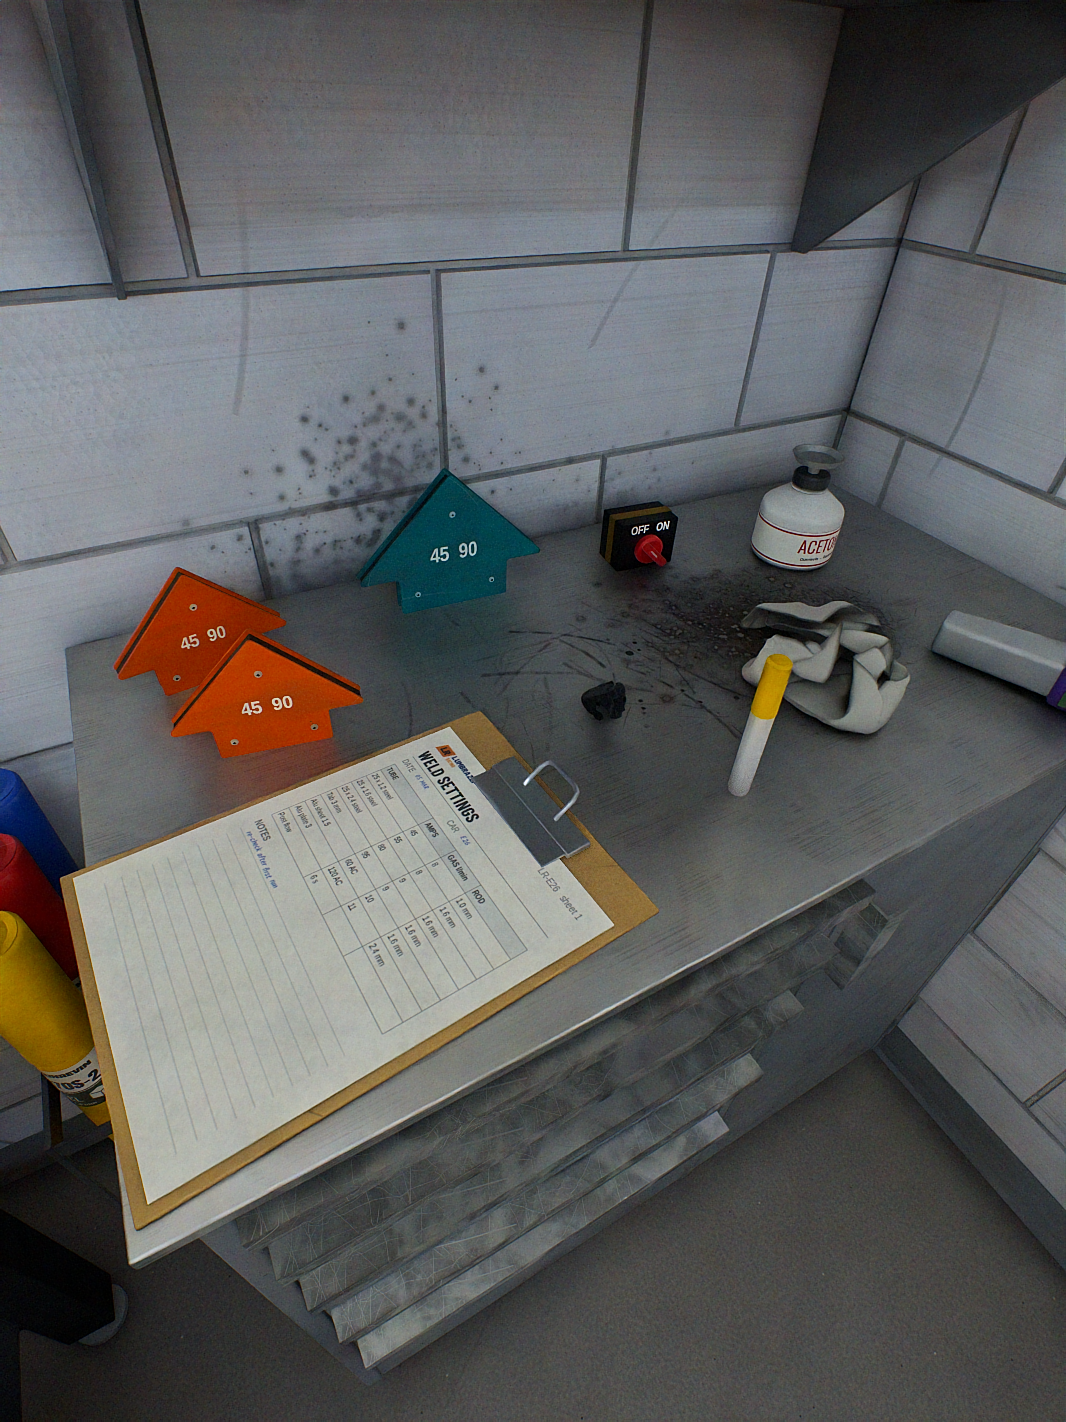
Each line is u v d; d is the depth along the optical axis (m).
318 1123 0.364
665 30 0.595
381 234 0.587
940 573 0.812
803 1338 1.003
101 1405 0.922
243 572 0.705
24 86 0.440
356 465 0.696
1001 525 0.844
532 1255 0.757
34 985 0.547
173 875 0.466
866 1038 1.118
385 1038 0.392
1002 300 0.770
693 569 0.798
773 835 0.517
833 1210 1.123
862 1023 1.010
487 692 0.625
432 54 0.531
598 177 0.642
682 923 0.460
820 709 0.614
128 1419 0.914
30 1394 0.926
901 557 0.837
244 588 0.716
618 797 0.539
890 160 0.660
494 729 0.584
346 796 0.523
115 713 0.588
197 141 0.497
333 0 0.486
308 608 0.713
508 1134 0.472
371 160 0.553
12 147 0.454
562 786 0.545
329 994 0.410
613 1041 0.440
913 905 0.720
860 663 0.600
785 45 0.650
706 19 0.605
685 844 0.508
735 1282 1.050
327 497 0.701
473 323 0.668
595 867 0.485
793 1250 1.082
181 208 0.520
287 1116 0.361
